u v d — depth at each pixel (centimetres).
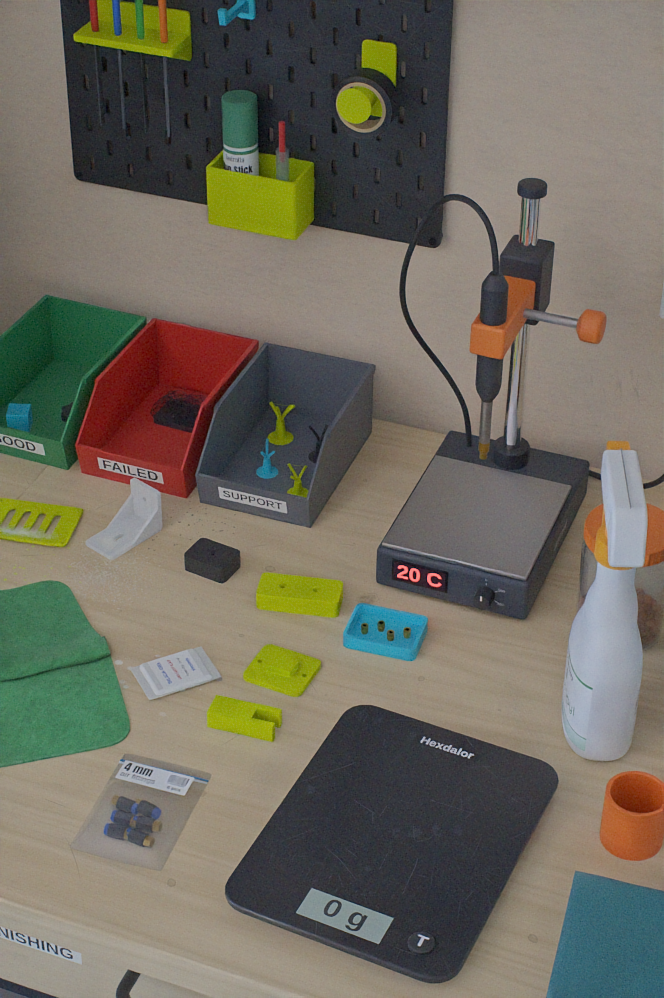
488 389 143.3
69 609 147.8
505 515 151.4
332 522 158.1
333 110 150.9
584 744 133.3
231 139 156.7
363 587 150.8
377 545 155.5
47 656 142.1
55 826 128.8
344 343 170.5
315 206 161.9
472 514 151.4
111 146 168.1
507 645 145.0
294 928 119.2
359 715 135.7
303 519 156.9
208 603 149.0
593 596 129.3
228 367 171.0
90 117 167.2
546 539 149.4
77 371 177.0
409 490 162.0
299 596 147.3
